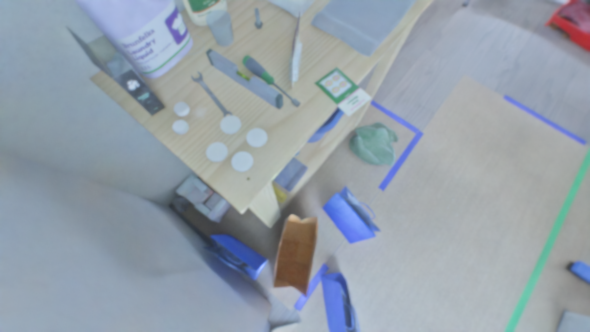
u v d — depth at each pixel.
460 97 1.533
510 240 1.247
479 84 1.568
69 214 0.526
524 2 1.822
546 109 1.513
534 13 1.785
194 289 0.666
